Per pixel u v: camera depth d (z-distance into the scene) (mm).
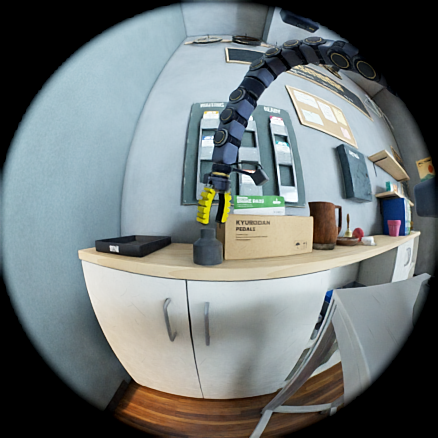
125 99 440
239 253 354
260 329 287
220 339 288
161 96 645
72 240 307
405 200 327
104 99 298
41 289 118
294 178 596
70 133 210
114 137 480
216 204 629
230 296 288
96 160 402
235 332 288
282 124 600
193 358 288
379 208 627
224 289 289
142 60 357
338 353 367
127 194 642
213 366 287
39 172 128
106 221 522
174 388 287
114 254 322
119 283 291
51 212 206
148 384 288
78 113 202
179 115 643
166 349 289
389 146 624
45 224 180
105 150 444
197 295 289
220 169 266
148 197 641
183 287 289
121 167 601
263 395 299
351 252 303
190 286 289
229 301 288
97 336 294
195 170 622
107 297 291
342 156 588
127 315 290
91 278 292
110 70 208
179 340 289
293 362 284
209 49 648
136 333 290
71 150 247
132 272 295
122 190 641
